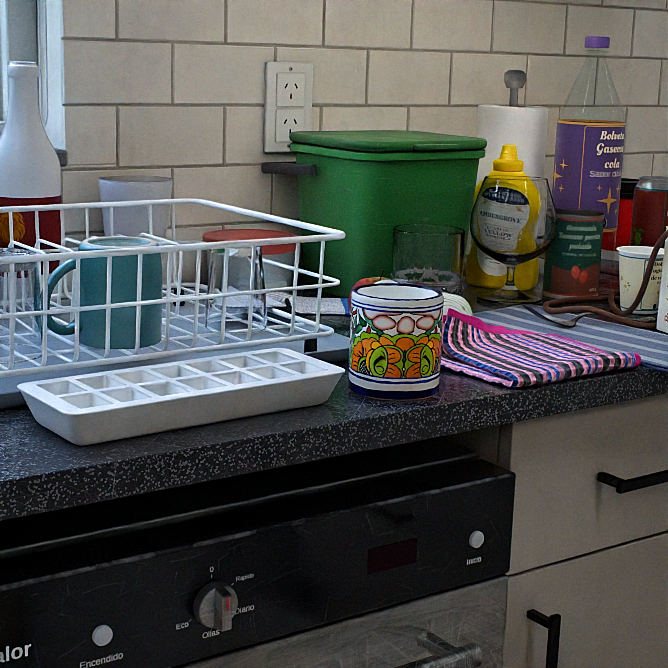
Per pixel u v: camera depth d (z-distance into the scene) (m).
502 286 1.693
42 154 1.420
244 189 1.689
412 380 1.138
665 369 1.284
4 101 1.567
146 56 1.569
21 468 0.929
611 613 1.367
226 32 1.628
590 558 1.328
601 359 1.255
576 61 1.995
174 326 1.288
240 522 1.066
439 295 1.146
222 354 1.280
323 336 1.277
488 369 1.225
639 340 1.407
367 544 1.124
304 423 1.063
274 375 1.120
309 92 1.709
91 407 0.976
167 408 1.012
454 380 1.219
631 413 1.320
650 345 1.385
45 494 0.923
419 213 1.589
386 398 1.140
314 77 1.718
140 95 1.575
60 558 0.980
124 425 0.994
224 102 1.645
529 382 1.197
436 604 1.189
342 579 1.116
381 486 1.166
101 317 1.179
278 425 1.055
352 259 1.577
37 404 1.009
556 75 1.976
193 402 1.025
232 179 1.675
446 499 1.170
